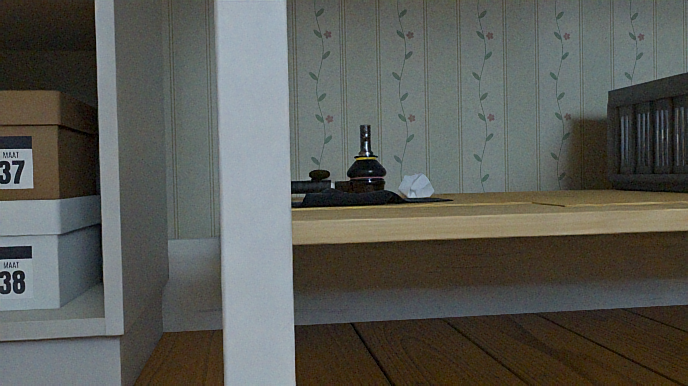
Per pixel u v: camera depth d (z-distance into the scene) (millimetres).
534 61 1093
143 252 778
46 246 698
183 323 1010
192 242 1016
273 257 372
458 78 1075
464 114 1078
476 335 945
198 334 987
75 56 965
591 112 1109
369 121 1056
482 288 1075
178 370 805
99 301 737
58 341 672
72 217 741
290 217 374
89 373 677
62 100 710
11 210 689
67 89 965
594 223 516
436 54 1069
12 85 954
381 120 1059
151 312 890
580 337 921
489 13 1080
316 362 827
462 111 1077
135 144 743
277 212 372
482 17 1078
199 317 1013
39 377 670
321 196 629
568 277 1095
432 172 1073
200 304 1012
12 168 697
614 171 996
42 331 643
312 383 744
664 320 1013
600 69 1109
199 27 1016
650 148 903
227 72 366
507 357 830
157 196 903
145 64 828
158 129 929
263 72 369
